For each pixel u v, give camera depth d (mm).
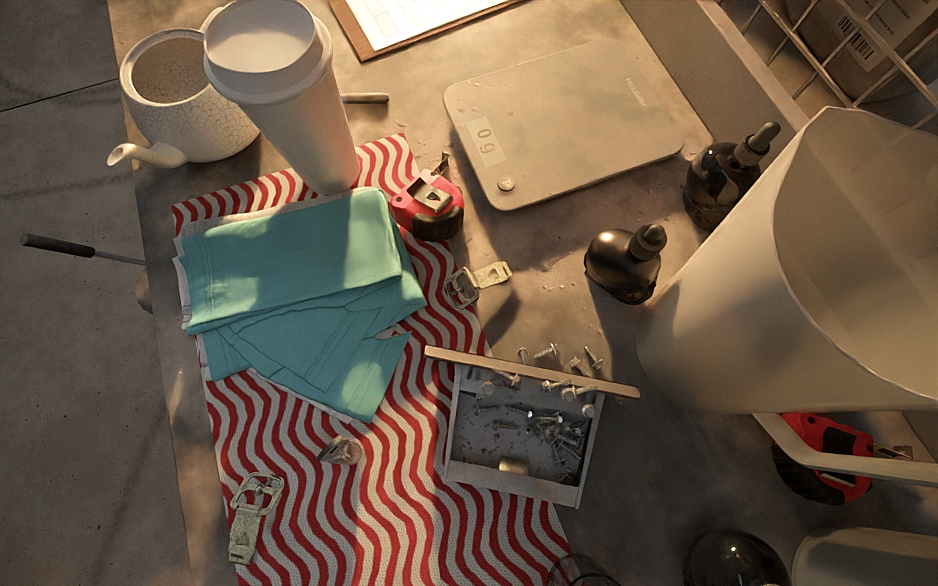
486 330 402
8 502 1181
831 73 513
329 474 362
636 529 348
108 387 1280
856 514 350
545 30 523
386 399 382
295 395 382
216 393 385
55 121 1598
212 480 362
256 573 339
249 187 454
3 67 1685
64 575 1123
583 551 343
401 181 455
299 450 369
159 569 1126
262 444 371
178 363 395
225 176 460
